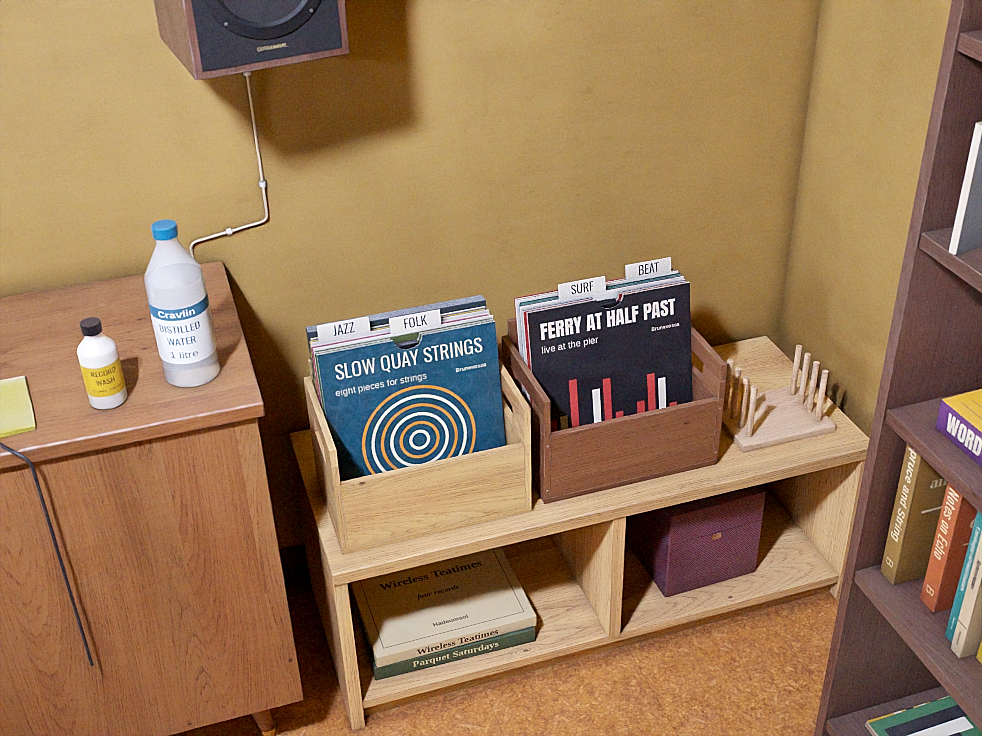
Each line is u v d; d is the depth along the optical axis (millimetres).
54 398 1750
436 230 2222
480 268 2296
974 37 1416
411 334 2028
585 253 2354
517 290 2349
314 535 2198
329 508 2098
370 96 2045
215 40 1636
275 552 1895
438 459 2118
